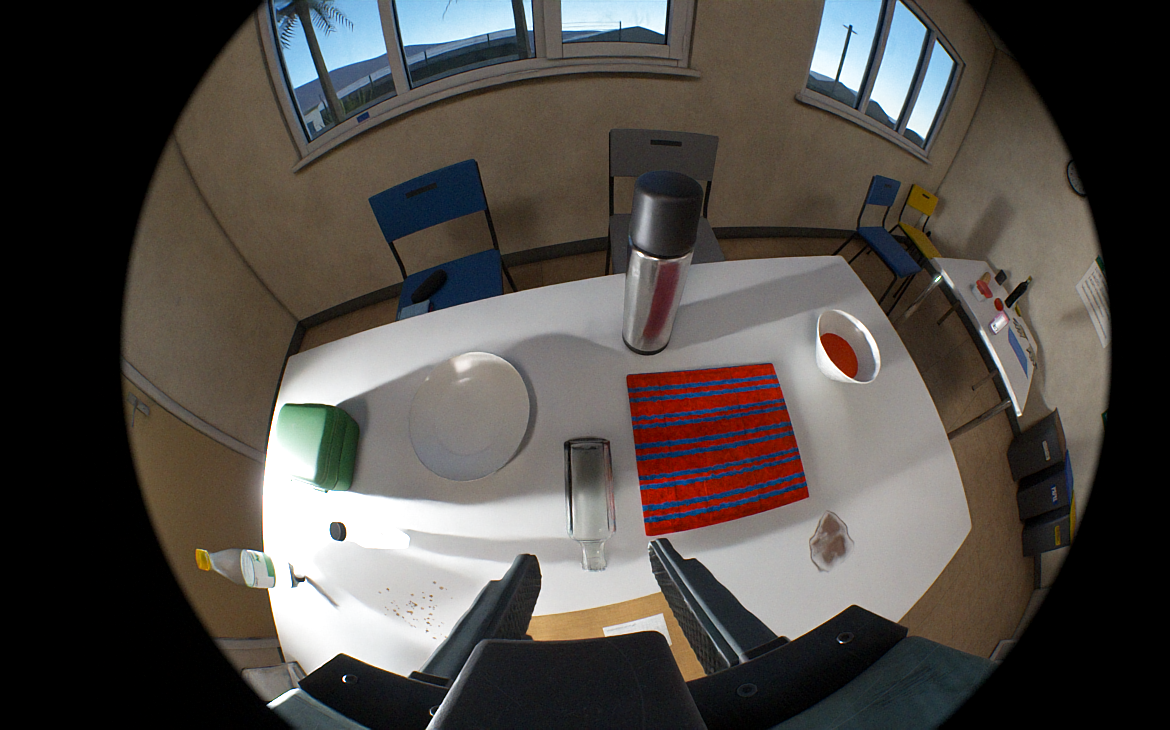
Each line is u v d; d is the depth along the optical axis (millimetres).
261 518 615
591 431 398
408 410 400
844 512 320
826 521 317
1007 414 1008
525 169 1147
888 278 1744
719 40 732
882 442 374
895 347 484
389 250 1236
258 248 764
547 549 312
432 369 440
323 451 279
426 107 750
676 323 496
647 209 257
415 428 370
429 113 777
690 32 717
